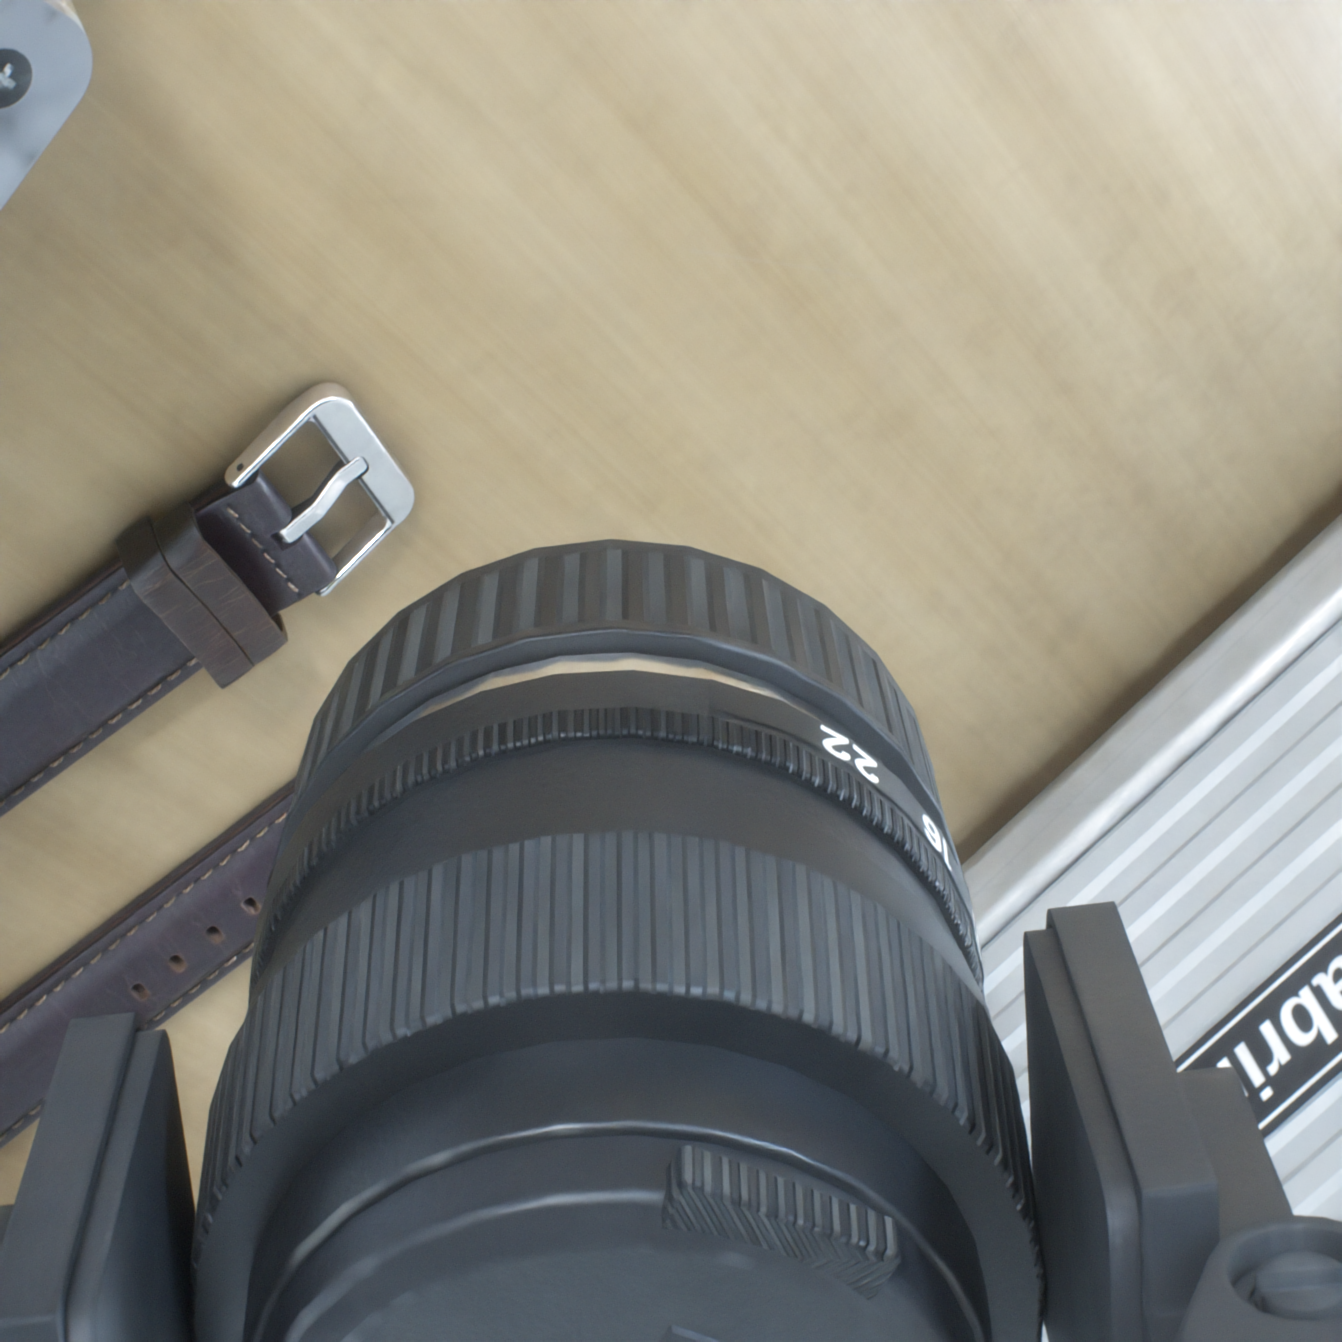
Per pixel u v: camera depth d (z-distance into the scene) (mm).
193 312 287
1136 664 393
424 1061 200
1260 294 355
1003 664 381
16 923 332
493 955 199
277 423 299
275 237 285
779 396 330
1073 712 394
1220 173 338
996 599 371
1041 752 397
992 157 320
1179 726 383
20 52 216
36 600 302
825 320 325
